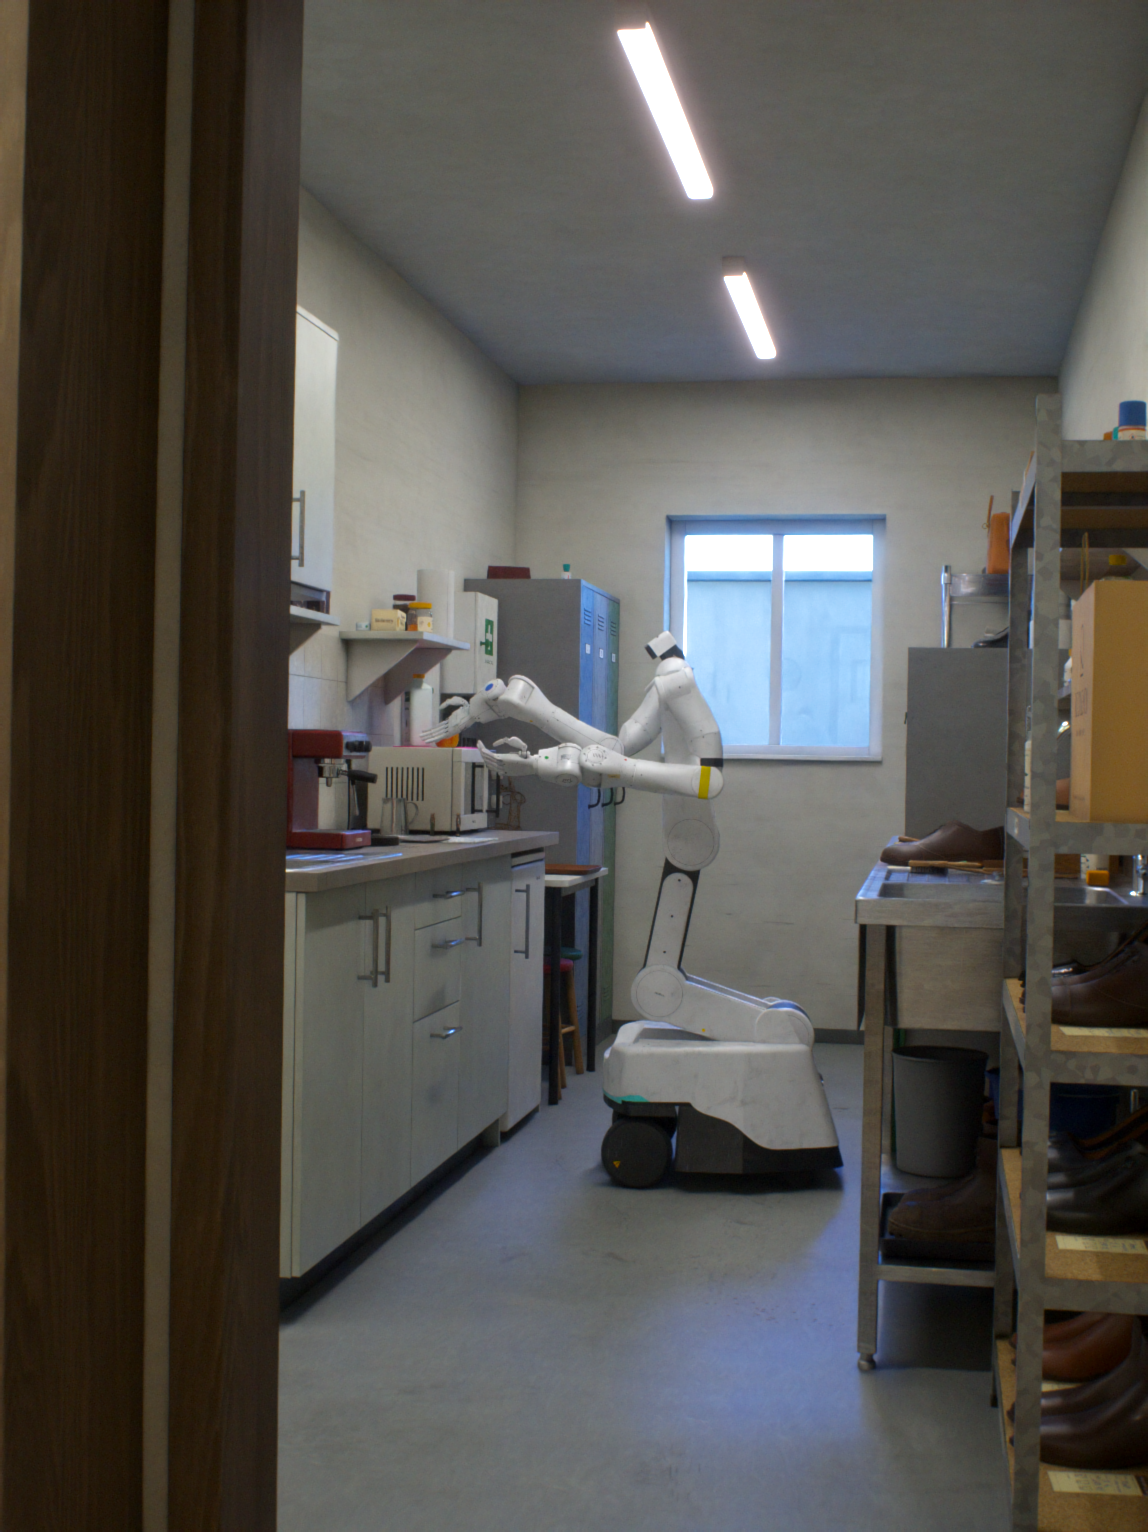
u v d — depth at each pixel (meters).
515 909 5.563
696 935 7.742
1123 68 4.163
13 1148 1.646
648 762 4.947
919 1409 3.280
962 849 4.654
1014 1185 3.003
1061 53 4.085
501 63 4.222
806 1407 3.284
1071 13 3.864
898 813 7.590
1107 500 2.853
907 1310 3.885
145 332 1.889
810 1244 4.415
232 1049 1.923
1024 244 5.603
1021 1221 2.462
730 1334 3.703
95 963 1.804
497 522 7.544
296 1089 3.687
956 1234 3.604
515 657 6.986
